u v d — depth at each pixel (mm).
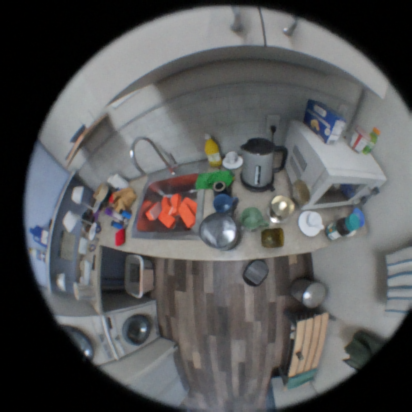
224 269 1244
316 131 324
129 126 396
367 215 378
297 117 428
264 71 245
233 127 521
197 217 550
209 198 588
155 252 503
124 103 269
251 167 453
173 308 1071
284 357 577
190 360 661
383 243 240
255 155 395
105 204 764
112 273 957
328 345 309
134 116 360
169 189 808
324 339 406
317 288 695
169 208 705
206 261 1309
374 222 321
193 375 477
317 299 645
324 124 265
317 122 295
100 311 324
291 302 956
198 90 329
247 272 932
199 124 492
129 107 303
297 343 447
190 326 951
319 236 427
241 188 587
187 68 212
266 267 918
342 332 274
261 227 490
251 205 540
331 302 566
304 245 426
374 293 199
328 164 265
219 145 628
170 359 533
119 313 521
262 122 487
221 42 58
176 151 637
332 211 460
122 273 1132
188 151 650
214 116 458
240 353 718
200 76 268
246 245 467
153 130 470
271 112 429
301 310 880
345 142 308
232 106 412
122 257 1219
